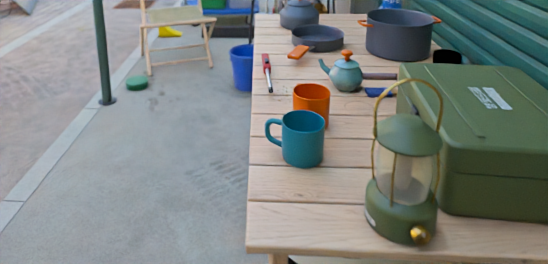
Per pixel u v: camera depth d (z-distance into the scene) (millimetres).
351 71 1007
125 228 1526
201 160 1913
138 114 2340
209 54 2987
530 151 577
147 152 1984
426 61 1198
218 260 1380
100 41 2379
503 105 698
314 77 1110
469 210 611
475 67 855
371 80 1090
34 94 2616
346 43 1361
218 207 1618
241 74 2555
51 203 1662
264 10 4446
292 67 1179
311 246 573
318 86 899
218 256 1396
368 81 1078
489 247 564
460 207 613
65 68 3016
